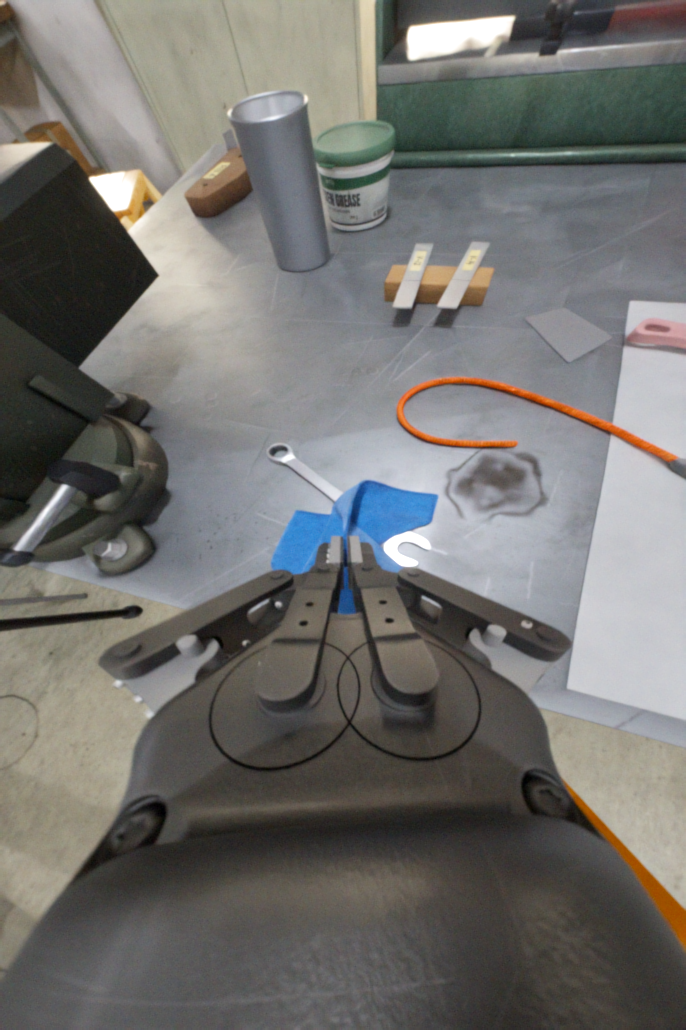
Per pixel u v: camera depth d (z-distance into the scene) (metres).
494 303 0.316
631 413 0.253
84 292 0.222
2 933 0.828
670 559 0.210
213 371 0.324
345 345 0.317
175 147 1.485
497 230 0.357
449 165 0.412
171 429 0.301
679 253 0.313
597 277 0.313
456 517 0.238
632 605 0.202
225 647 0.083
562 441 0.252
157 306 0.374
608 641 0.196
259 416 0.295
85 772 0.944
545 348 0.288
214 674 0.060
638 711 0.183
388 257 0.361
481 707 0.053
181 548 0.254
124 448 0.251
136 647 0.064
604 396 0.263
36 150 0.186
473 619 0.081
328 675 0.060
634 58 0.314
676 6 0.327
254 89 1.243
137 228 0.445
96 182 0.962
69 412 0.226
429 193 0.398
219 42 1.147
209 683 0.057
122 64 1.544
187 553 0.251
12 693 1.053
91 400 0.237
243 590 0.090
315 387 0.301
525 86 0.345
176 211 0.451
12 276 0.187
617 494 0.230
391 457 0.263
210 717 0.050
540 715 0.053
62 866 0.866
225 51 1.164
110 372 0.340
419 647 0.059
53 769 0.956
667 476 0.230
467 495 0.242
